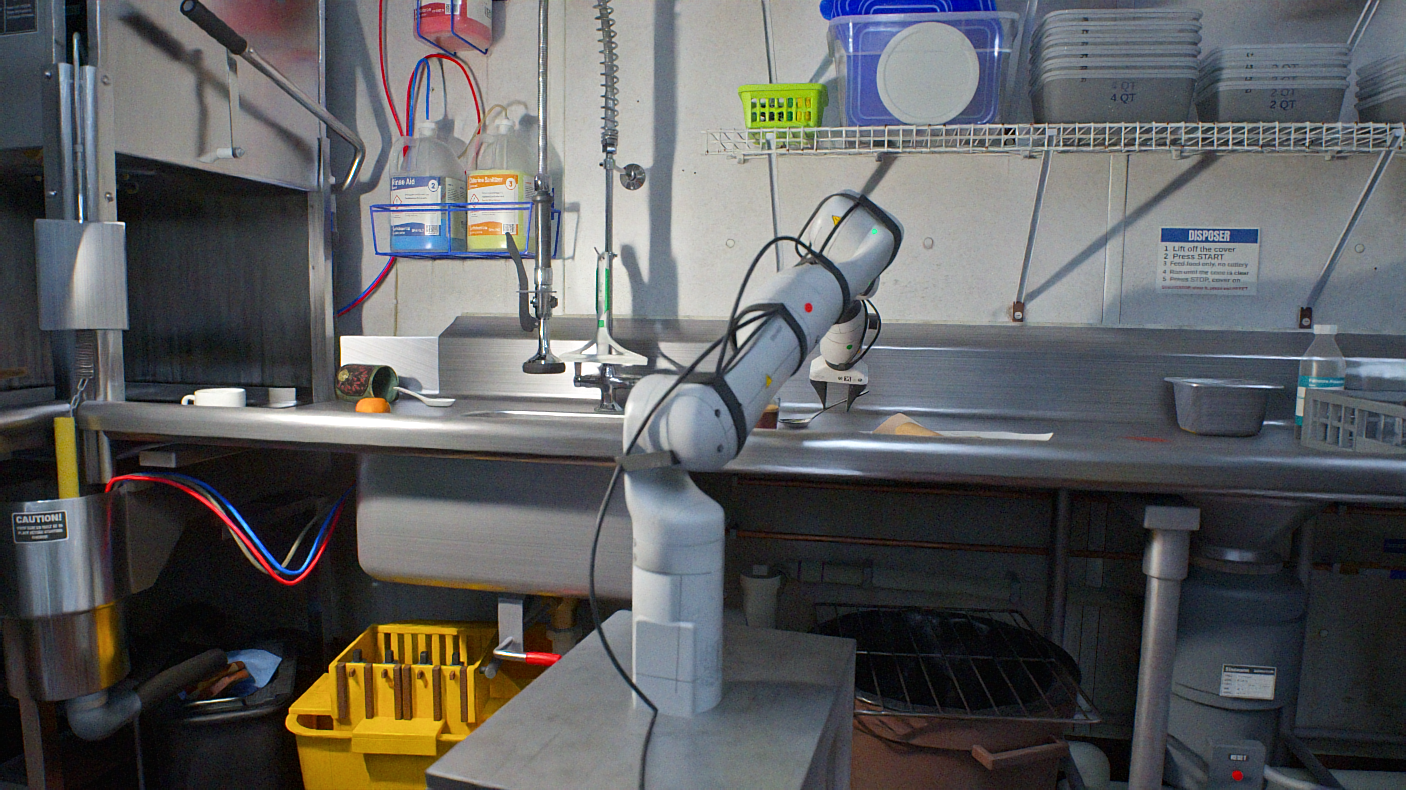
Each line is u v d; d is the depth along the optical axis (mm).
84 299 1266
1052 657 1474
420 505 1327
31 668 1294
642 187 1992
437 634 1638
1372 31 1668
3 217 1835
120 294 1291
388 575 1356
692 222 1978
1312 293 1703
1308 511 1220
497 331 2043
